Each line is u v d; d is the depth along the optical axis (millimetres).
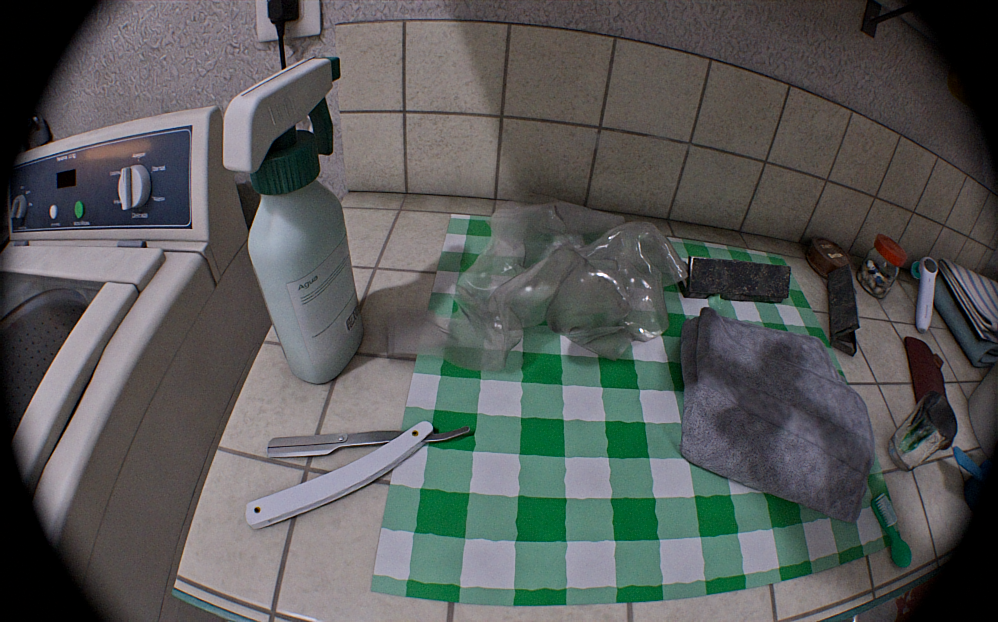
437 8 402
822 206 516
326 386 339
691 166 503
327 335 315
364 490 281
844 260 499
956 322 440
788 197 515
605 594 240
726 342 358
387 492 283
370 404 332
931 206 477
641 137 484
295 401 326
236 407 313
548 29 406
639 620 226
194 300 411
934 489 274
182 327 391
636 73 432
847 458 282
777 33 379
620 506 286
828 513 267
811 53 385
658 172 514
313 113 258
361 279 432
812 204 517
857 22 337
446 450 310
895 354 413
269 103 202
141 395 320
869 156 449
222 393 480
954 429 251
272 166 226
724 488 296
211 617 381
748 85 421
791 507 280
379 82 451
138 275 361
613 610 232
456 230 500
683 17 388
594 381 364
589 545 264
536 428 329
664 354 390
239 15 386
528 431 326
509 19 410
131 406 304
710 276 434
